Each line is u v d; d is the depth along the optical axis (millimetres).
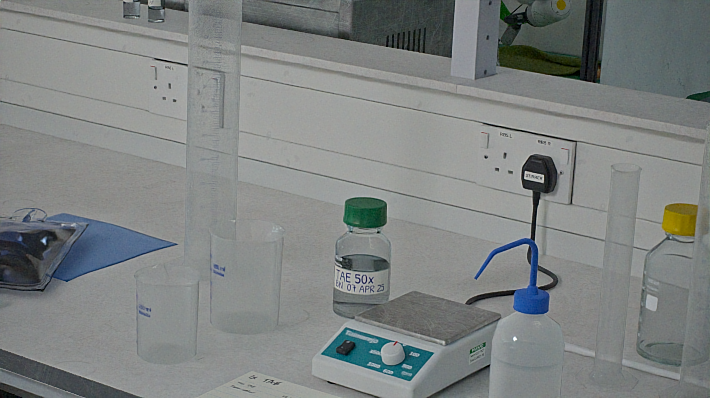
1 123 2933
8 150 2758
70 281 2137
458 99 2372
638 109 2229
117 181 2606
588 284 2223
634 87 4016
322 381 1851
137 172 2663
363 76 2460
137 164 2710
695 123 2163
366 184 2497
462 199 2402
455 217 2416
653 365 1946
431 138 2414
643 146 2218
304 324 2024
